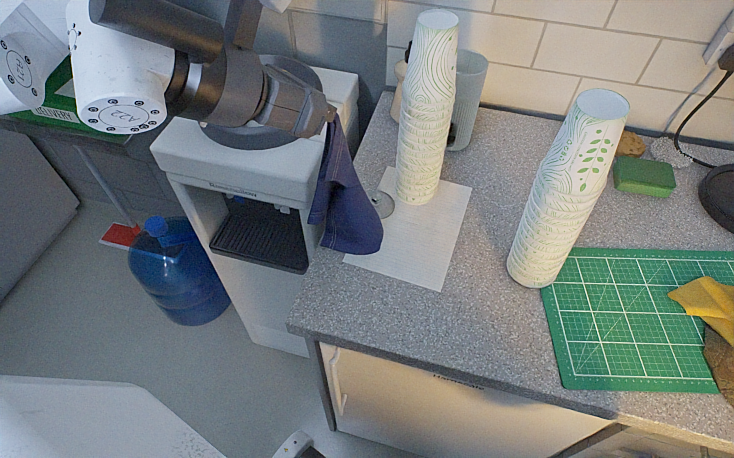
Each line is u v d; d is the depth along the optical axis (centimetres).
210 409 146.4
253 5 42.7
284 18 97.7
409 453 138.7
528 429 88.1
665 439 73.8
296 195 81.9
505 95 97.6
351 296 71.1
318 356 89.9
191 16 37.0
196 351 158.2
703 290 70.2
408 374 82.2
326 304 70.3
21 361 155.9
